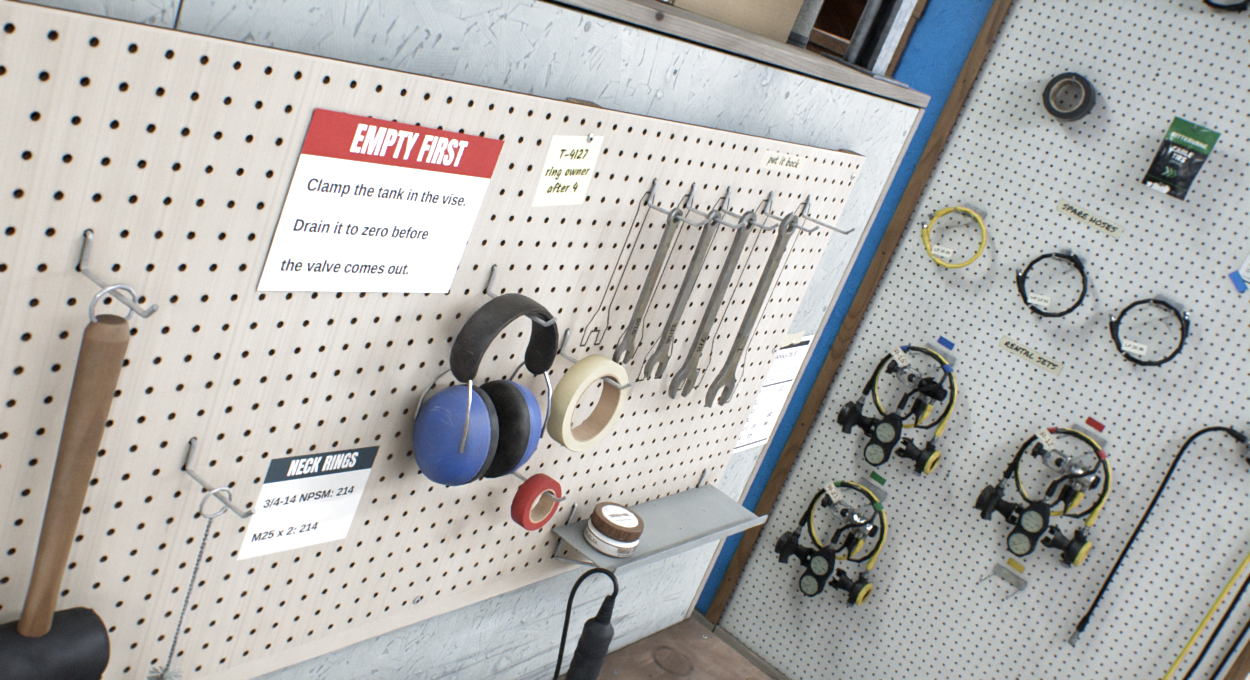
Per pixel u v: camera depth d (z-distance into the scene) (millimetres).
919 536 3218
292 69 827
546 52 1055
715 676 1874
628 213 1232
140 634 987
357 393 1046
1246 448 2739
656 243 1303
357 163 913
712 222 1295
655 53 1177
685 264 1373
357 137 900
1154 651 2877
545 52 1054
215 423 935
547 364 1137
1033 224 3096
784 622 3475
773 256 1436
